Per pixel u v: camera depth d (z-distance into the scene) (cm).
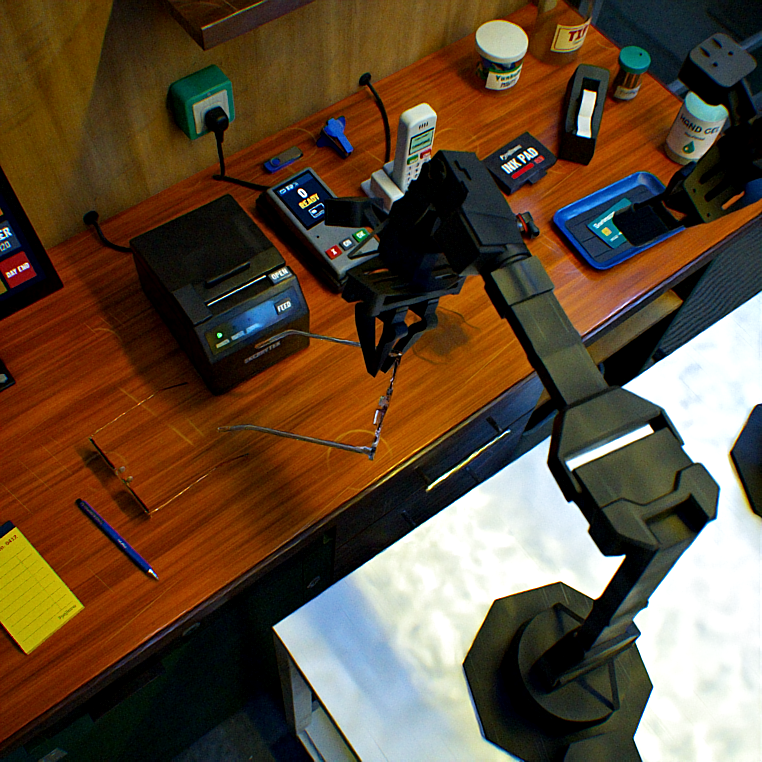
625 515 67.5
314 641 105.2
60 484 109.5
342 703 102.2
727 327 130.1
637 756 96.8
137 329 120.3
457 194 78.1
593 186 137.8
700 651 108.0
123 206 128.4
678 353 127.4
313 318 123.1
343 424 116.0
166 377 117.3
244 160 135.1
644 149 142.1
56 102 107.4
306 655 104.4
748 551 114.4
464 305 125.9
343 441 114.9
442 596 108.8
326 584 143.9
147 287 118.2
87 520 107.7
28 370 116.3
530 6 155.7
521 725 101.7
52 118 108.8
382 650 105.3
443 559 110.9
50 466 110.5
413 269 84.3
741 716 104.8
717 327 130.0
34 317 120.0
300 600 140.6
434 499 147.9
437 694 103.4
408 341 89.9
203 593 104.7
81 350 118.2
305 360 120.0
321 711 170.9
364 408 117.3
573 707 95.9
